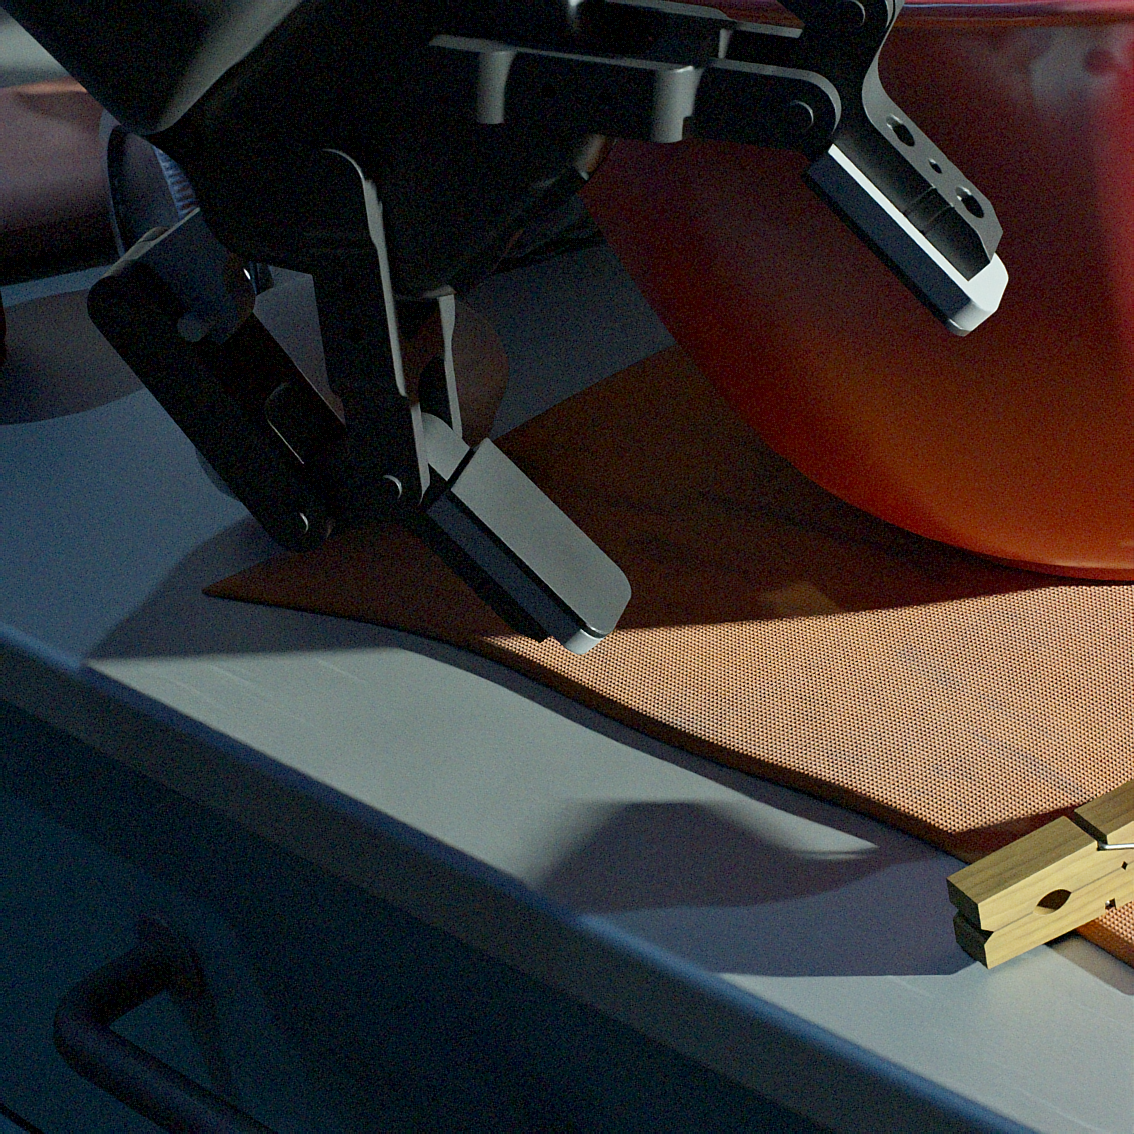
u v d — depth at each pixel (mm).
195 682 695
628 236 644
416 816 637
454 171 543
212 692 690
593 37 539
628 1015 599
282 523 578
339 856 654
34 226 897
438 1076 690
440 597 707
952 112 558
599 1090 643
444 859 625
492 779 644
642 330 815
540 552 578
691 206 610
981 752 624
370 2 534
